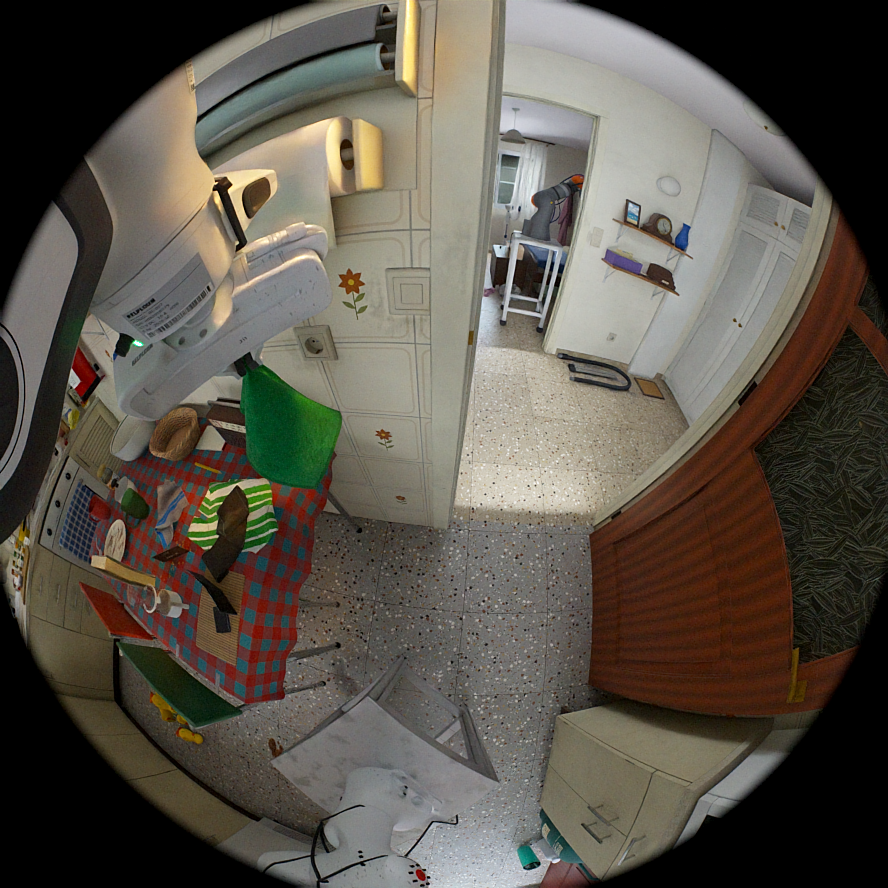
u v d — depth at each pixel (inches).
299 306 6.69
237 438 21.31
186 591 14.17
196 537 16.93
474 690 31.88
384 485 36.51
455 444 26.05
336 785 8.15
